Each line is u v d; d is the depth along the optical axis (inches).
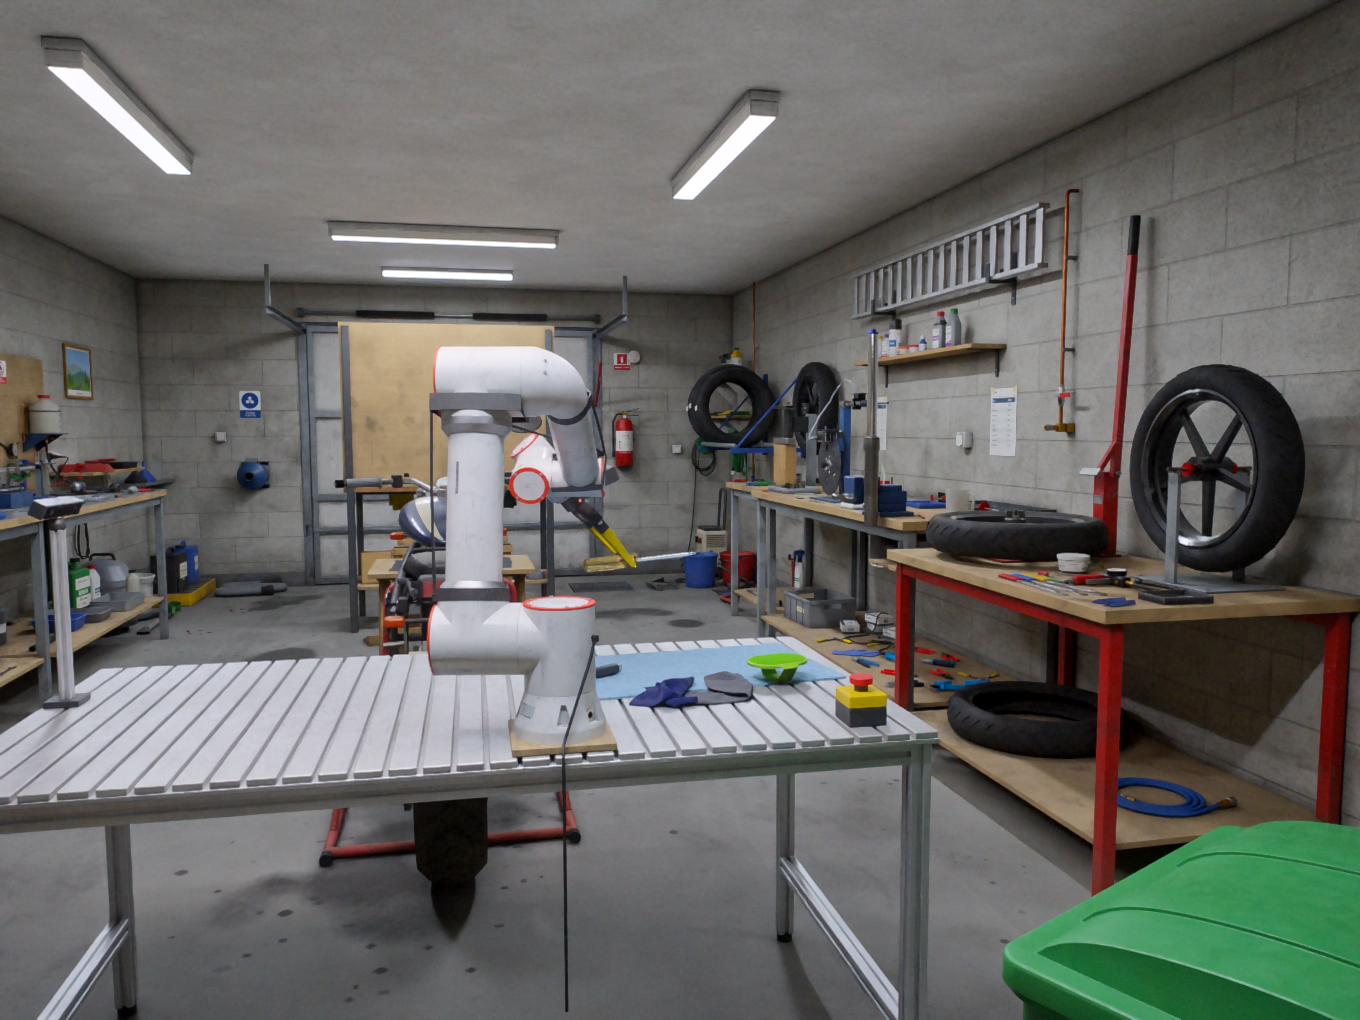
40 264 228.28
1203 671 126.51
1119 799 111.93
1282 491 101.89
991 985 88.17
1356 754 105.08
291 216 210.65
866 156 165.19
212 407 303.72
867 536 229.65
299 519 311.94
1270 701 116.12
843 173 176.17
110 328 273.83
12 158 165.20
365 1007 85.04
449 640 61.06
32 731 65.98
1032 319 162.27
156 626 250.08
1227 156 120.80
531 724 61.46
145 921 100.00
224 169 172.49
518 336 245.11
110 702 72.58
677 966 91.41
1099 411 145.86
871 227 223.61
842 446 187.89
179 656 216.92
